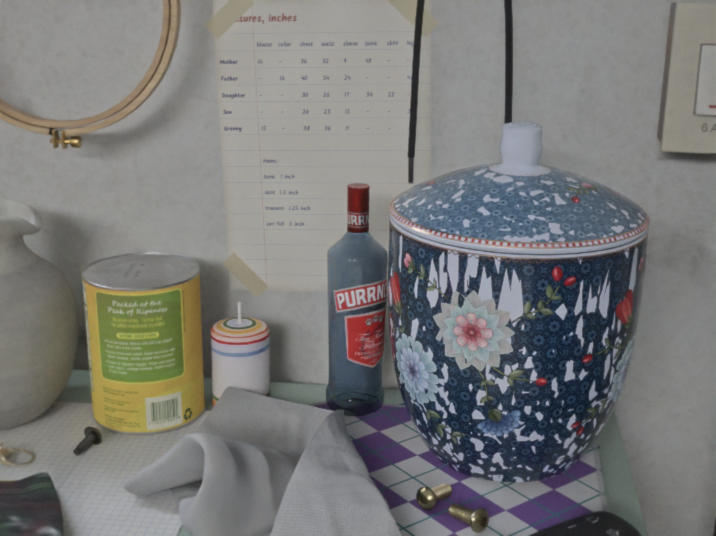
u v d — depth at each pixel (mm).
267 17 687
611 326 563
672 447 751
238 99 707
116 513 578
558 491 599
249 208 731
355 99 698
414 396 602
